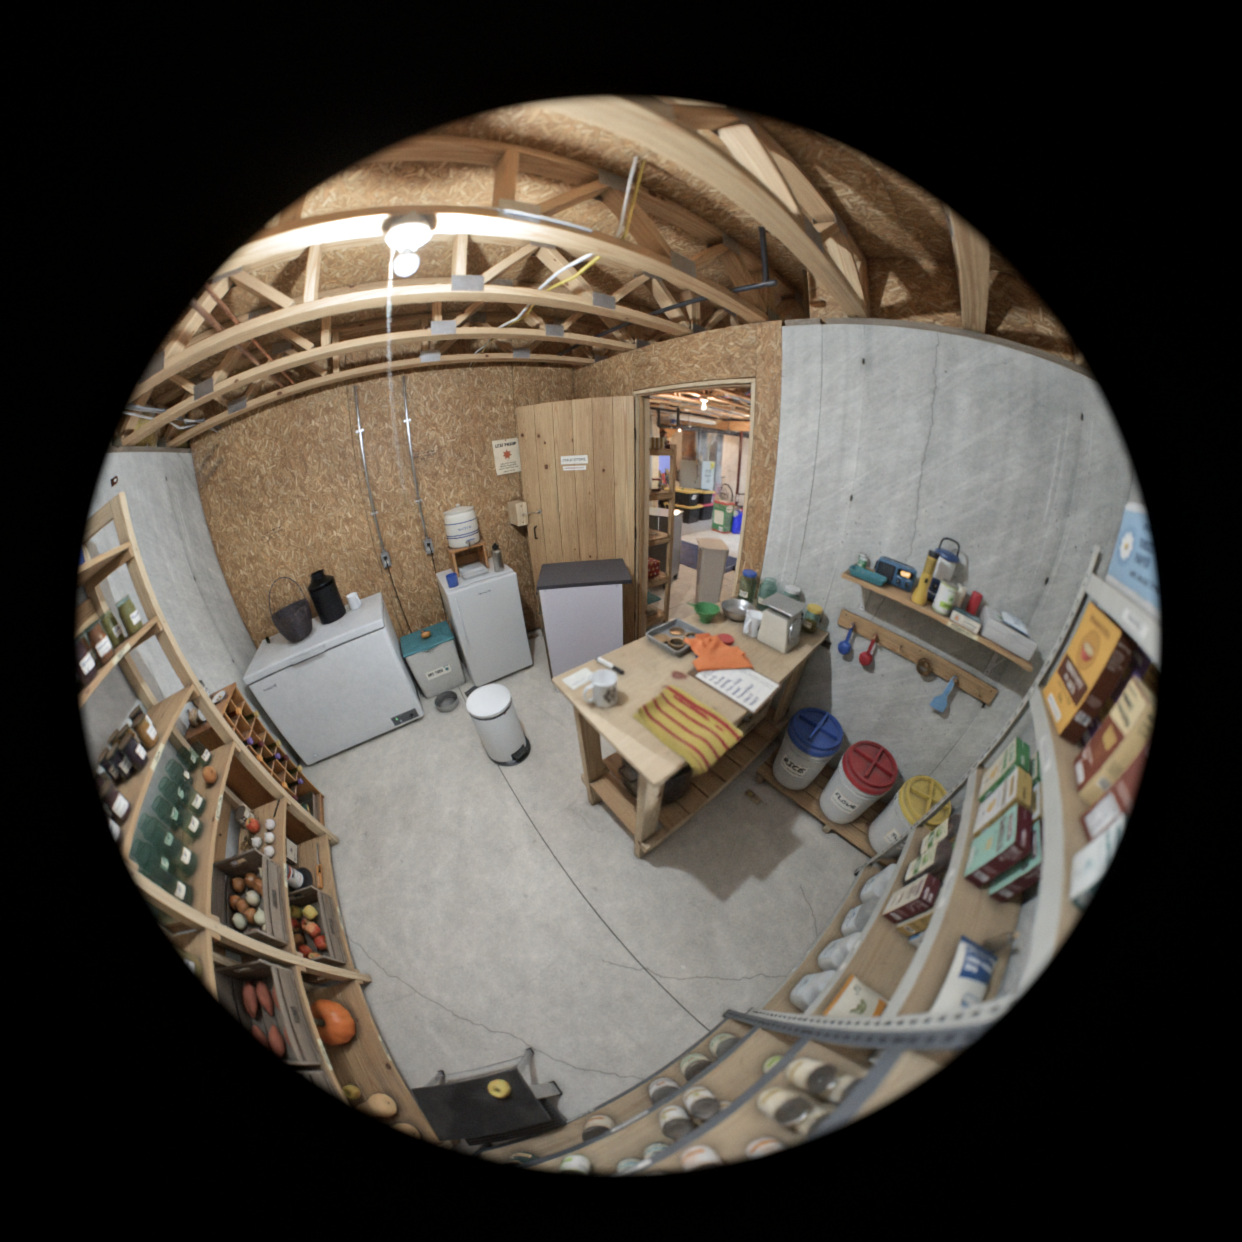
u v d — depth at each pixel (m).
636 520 2.290
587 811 1.568
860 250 0.456
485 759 1.838
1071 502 0.327
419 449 1.803
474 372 1.746
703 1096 0.235
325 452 1.387
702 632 1.377
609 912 1.112
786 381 1.082
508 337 1.251
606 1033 0.638
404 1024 0.516
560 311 1.518
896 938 0.497
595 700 1.055
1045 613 0.526
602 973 0.870
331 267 0.411
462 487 2.133
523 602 2.914
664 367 1.540
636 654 1.301
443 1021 0.585
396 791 1.567
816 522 1.283
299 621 1.379
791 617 1.241
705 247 0.758
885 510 1.001
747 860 1.281
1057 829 0.147
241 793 0.793
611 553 2.431
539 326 1.270
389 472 1.745
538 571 2.646
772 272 0.839
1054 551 0.444
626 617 2.706
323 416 1.261
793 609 1.227
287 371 0.927
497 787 1.673
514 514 2.355
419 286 0.583
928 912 0.439
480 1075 0.404
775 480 1.364
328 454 1.407
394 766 1.720
